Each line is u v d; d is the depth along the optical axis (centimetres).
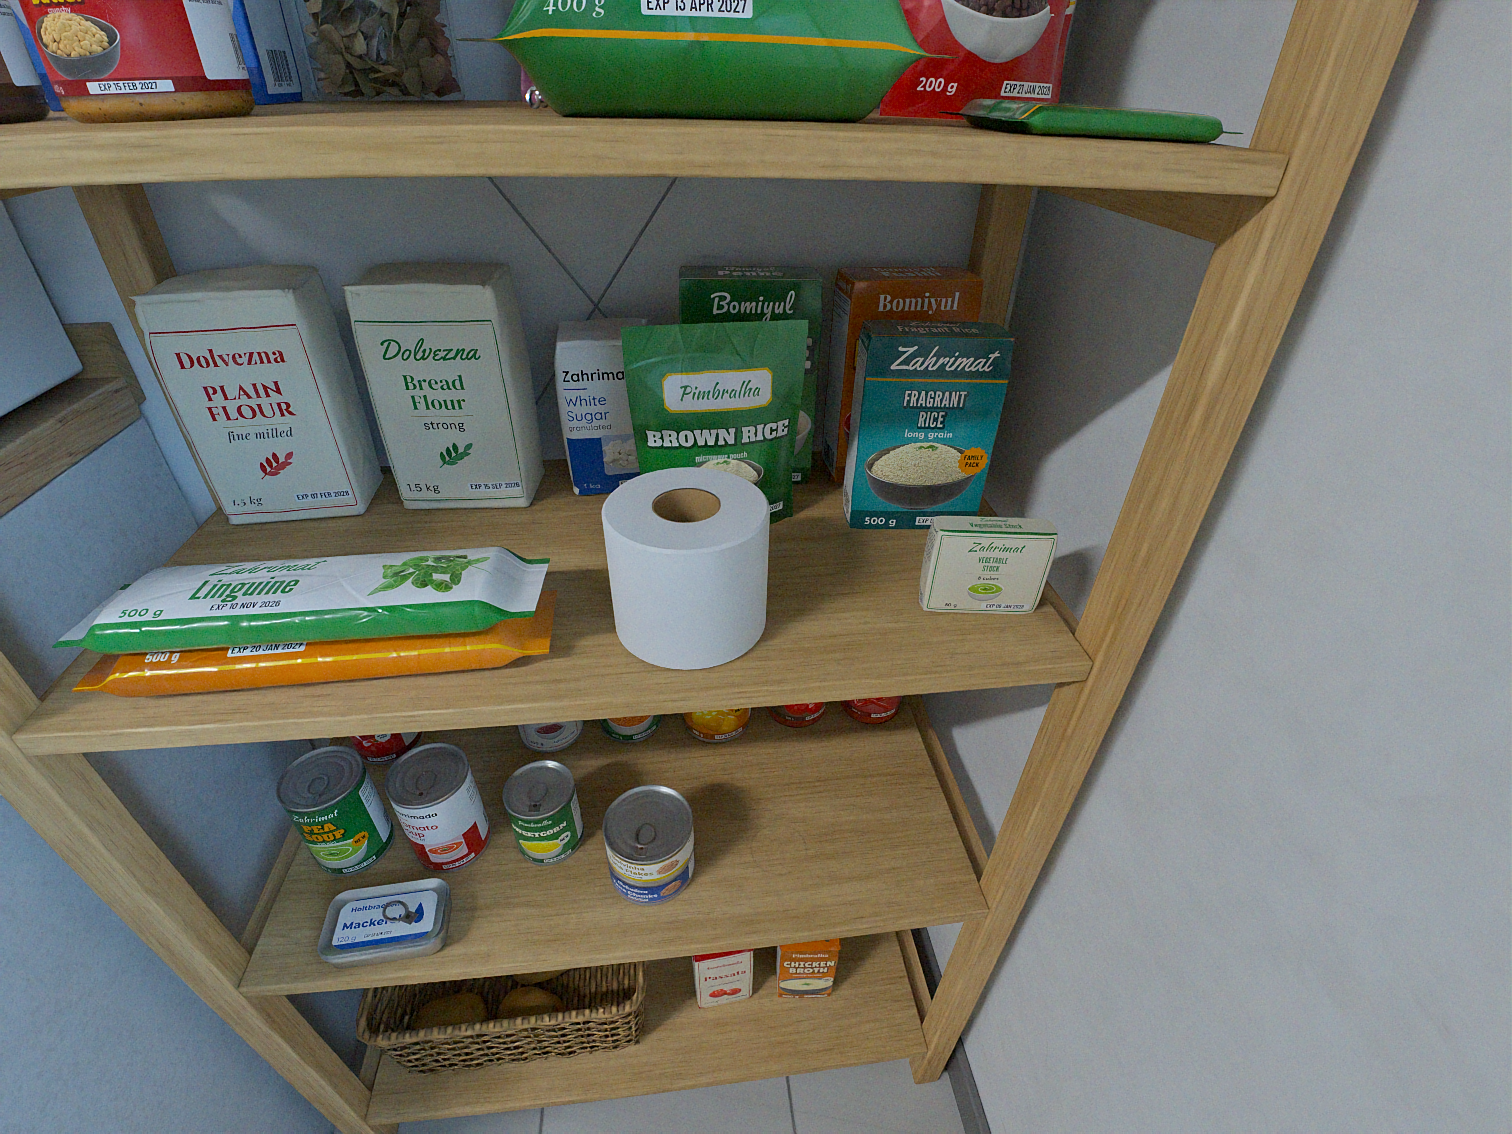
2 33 29.7
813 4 28.6
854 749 83.0
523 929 64.2
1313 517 37.4
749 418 54.9
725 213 61.4
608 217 60.3
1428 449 31.0
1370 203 32.9
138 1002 57.5
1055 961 67.5
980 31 39.6
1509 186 26.9
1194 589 46.8
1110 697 50.1
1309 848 38.4
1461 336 29.3
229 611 40.6
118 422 59.7
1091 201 46.3
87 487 56.0
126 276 53.1
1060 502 63.1
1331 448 36.0
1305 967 38.8
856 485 58.6
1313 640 37.7
